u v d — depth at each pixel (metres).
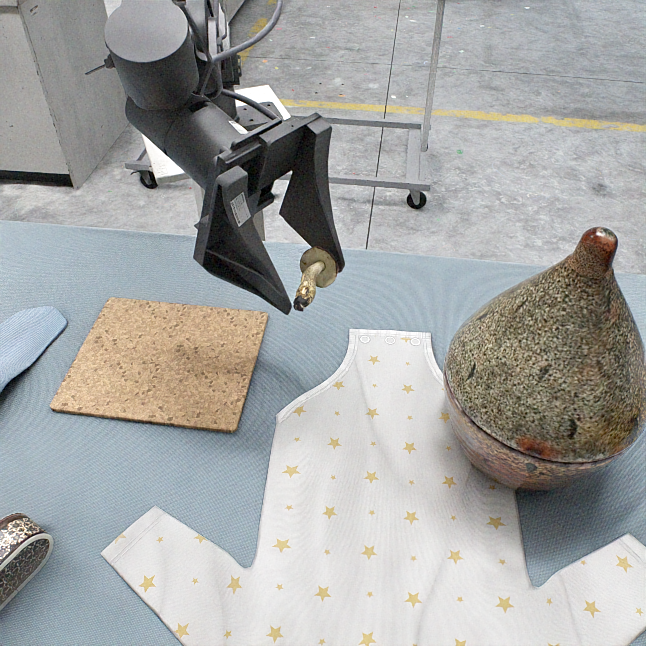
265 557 0.463
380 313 0.652
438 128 2.741
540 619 0.429
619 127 2.766
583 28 3.660
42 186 2.415
